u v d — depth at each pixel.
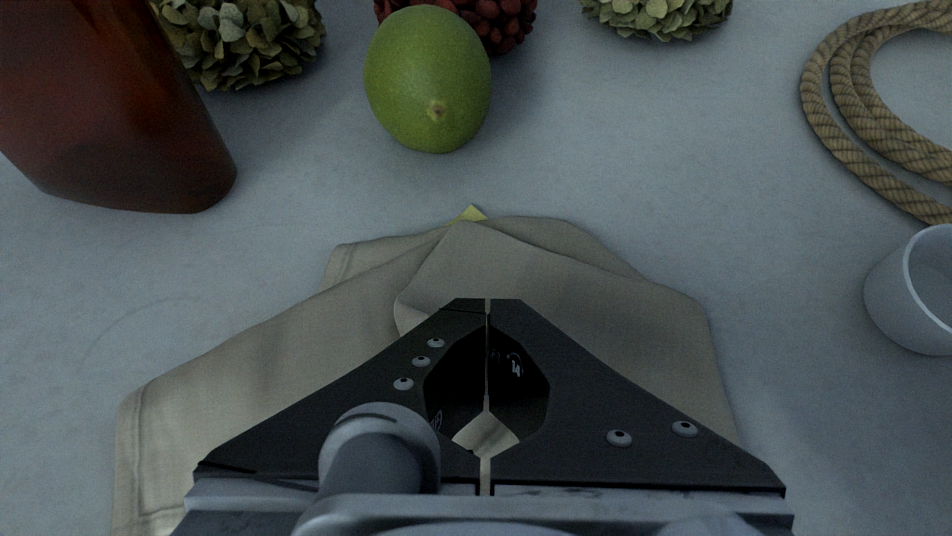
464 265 0.186
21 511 0.155
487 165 0.244
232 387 0.164
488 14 0.264
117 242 0.218
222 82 0.272
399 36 0.202
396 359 0.107
